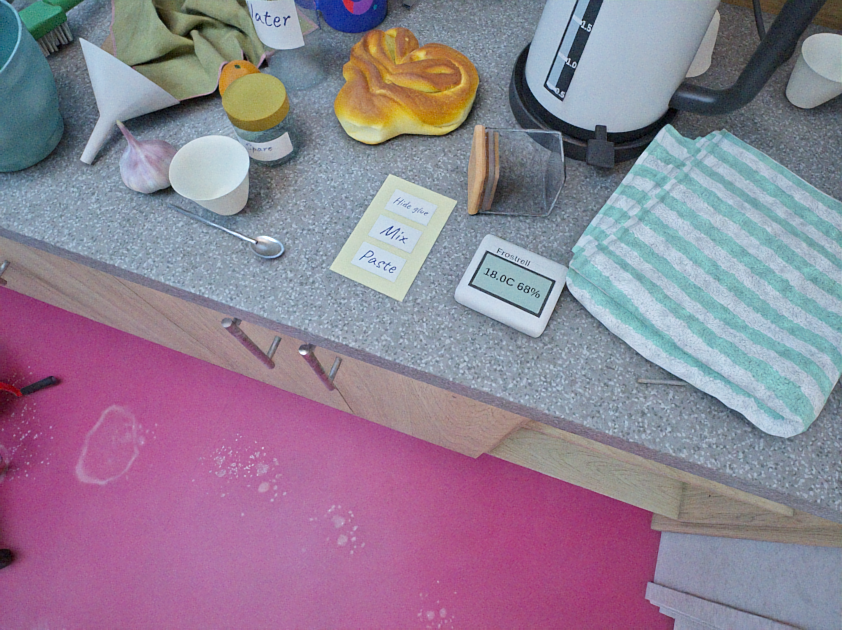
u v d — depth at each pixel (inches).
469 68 18.65
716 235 16.25
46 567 45.38
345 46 21.53
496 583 44.73
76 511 47.28
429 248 17.51
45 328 54.65
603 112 17.18
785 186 17.37
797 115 19.90
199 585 44.80
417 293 16.91
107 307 37.51
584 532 46.31
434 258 17.43
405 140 19.47
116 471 48.71
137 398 51.54
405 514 47.05
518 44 21.51
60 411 51.05
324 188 18.62
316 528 46.63
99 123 18.59
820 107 20.07
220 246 17.68
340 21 21.34
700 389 15.15
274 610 44.01
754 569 32.34
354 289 16.99
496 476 48.32
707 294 15.42
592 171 18.84
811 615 26.66
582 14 15.00
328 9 21.09
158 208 18.34
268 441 49.77
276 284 17.08
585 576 44.88
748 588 32.29
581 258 15.48
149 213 18.26
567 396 15.51
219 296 16.92
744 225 16.38
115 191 18.66
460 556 45.62
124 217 18.20
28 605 44.16
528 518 46.83
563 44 16.16
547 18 16.67
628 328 15.73
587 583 44.66
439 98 18.27
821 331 14.66
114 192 18.64
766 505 28.27
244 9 21.30
